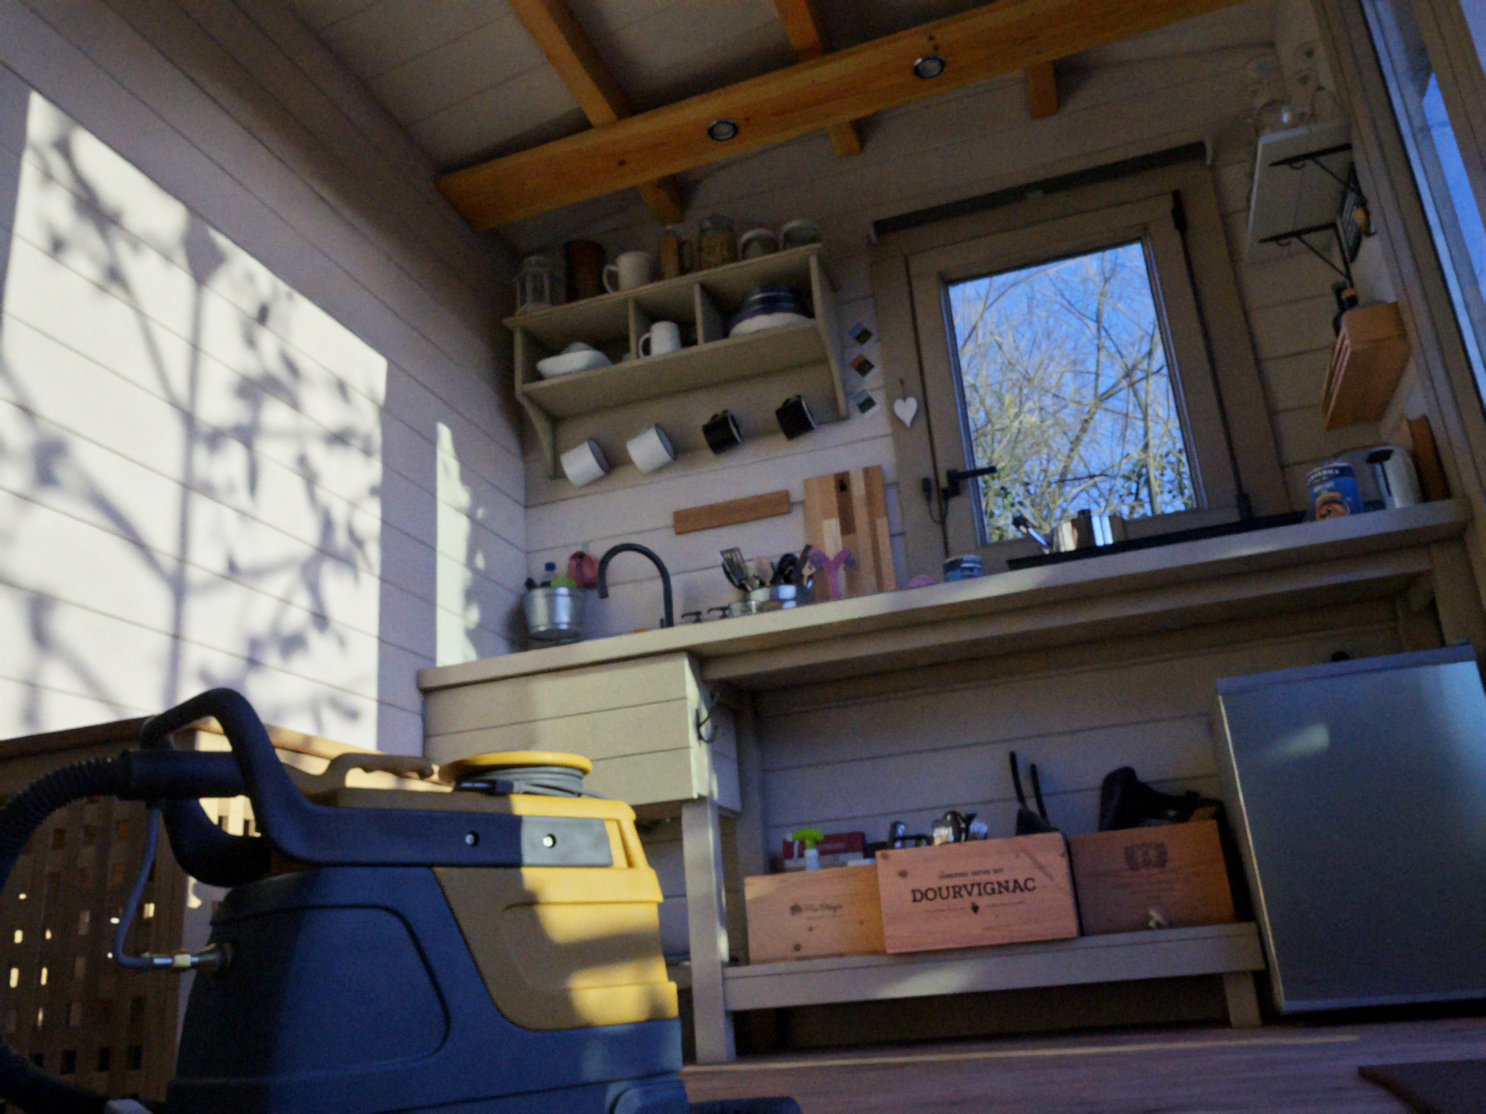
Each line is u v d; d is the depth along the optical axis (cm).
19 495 190.8
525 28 310.5
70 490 200.2
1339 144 271.6
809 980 255.5
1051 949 243.1
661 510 349.1
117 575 206.8
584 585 347.0
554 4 296.9
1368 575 245.6
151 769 102.1
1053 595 257.4
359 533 277.8
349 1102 97.7
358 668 268.5
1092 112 344.2
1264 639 288.2
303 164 282.0
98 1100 104.8
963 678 304.8
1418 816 219.3
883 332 342.1
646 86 338.4
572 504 358.5
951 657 301.9
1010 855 248.6
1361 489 252.0
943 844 253.2
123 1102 86.7
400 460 300.3
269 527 247.9
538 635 336.3
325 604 261.0
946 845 252.9
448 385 330.6
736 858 313.7
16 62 204.9
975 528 315.9
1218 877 246.1
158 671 212.0
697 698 276.8
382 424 295.2
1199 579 254.8
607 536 352.0
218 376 240.4
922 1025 288.8
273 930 100.9
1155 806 282.5
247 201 259.1
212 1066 99.1
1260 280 315.9
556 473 361.6
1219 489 300.2
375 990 102.2
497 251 375.7
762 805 311.1
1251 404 305.6
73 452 202.2
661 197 363.0
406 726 282.7
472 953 108.9
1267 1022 242.0
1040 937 242.4
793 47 320.3
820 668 302.0
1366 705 227.0
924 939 248.9
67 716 191.8
